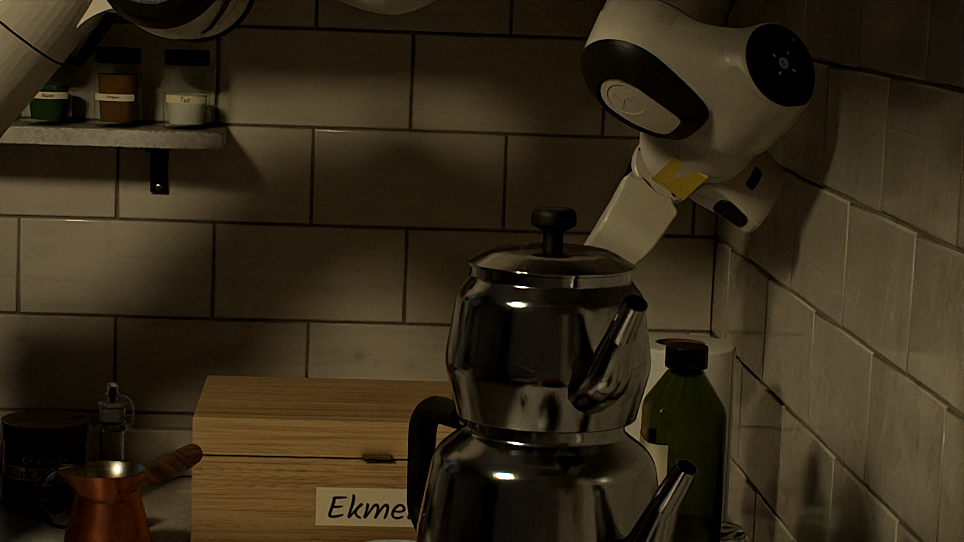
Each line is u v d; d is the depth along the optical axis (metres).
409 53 2.276
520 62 2.284
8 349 2.293
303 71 2.272
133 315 2.298
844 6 1.753
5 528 2.066
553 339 1.379
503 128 2.292
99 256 2.285
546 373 1.379
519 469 1.388
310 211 2.294
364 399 2.108
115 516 1.916
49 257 2.282
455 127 2.289
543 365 1.379
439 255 2.306
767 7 2.072
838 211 1.753
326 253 2.299
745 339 2.135
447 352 1.434
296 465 2.007
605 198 2.308
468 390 1.409
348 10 2.266
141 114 2.268
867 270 1.652
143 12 1.708
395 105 2.282
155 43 2.259
